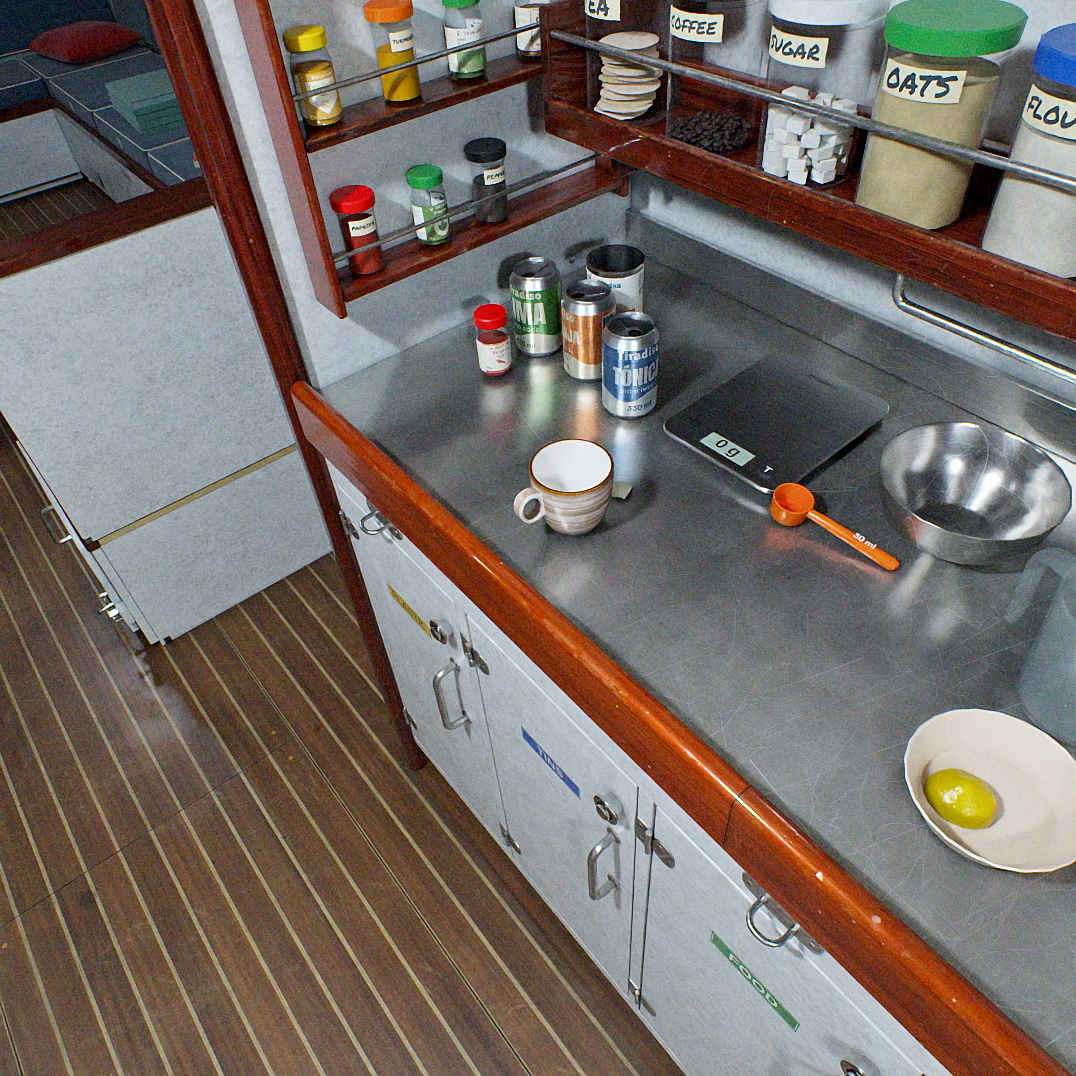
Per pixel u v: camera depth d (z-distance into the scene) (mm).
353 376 1110
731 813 633
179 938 1528
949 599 788
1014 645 748
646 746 699
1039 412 910
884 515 870
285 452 1936
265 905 1560
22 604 2134
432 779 1719
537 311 1057
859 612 784
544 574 843
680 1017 1109
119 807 1719
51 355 1502
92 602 2123
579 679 744
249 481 1916
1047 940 577
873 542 845
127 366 1598
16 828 1701
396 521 951
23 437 1547
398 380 1097
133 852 1649
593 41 848
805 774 674
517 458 971
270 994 1452
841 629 772
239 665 1954
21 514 2378
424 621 1151
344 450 977
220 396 1755
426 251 1033
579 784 960
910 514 770
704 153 801
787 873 608
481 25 918
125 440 1675
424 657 1254
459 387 1077
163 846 1654
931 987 530
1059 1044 534
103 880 1613
